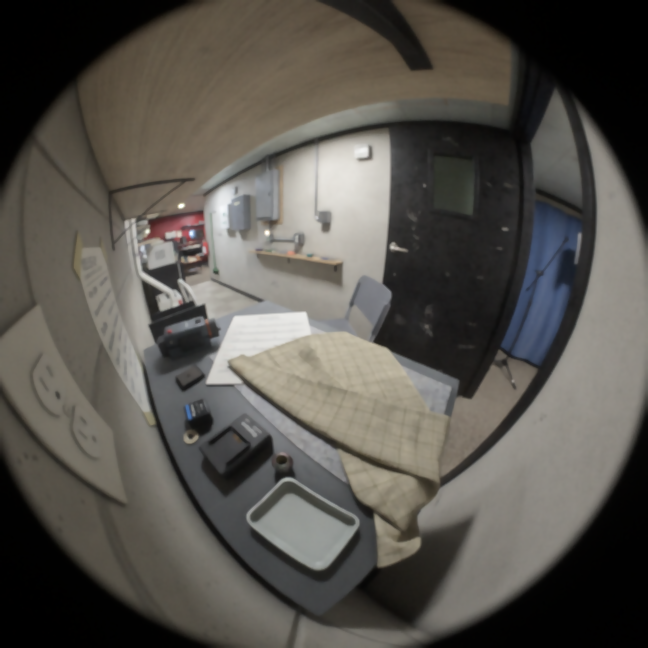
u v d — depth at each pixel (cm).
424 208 98.3
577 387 11.0
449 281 105.5
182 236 532.2
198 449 20.1
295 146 150.5
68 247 7.3
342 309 191.2
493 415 100.0
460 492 36.3
